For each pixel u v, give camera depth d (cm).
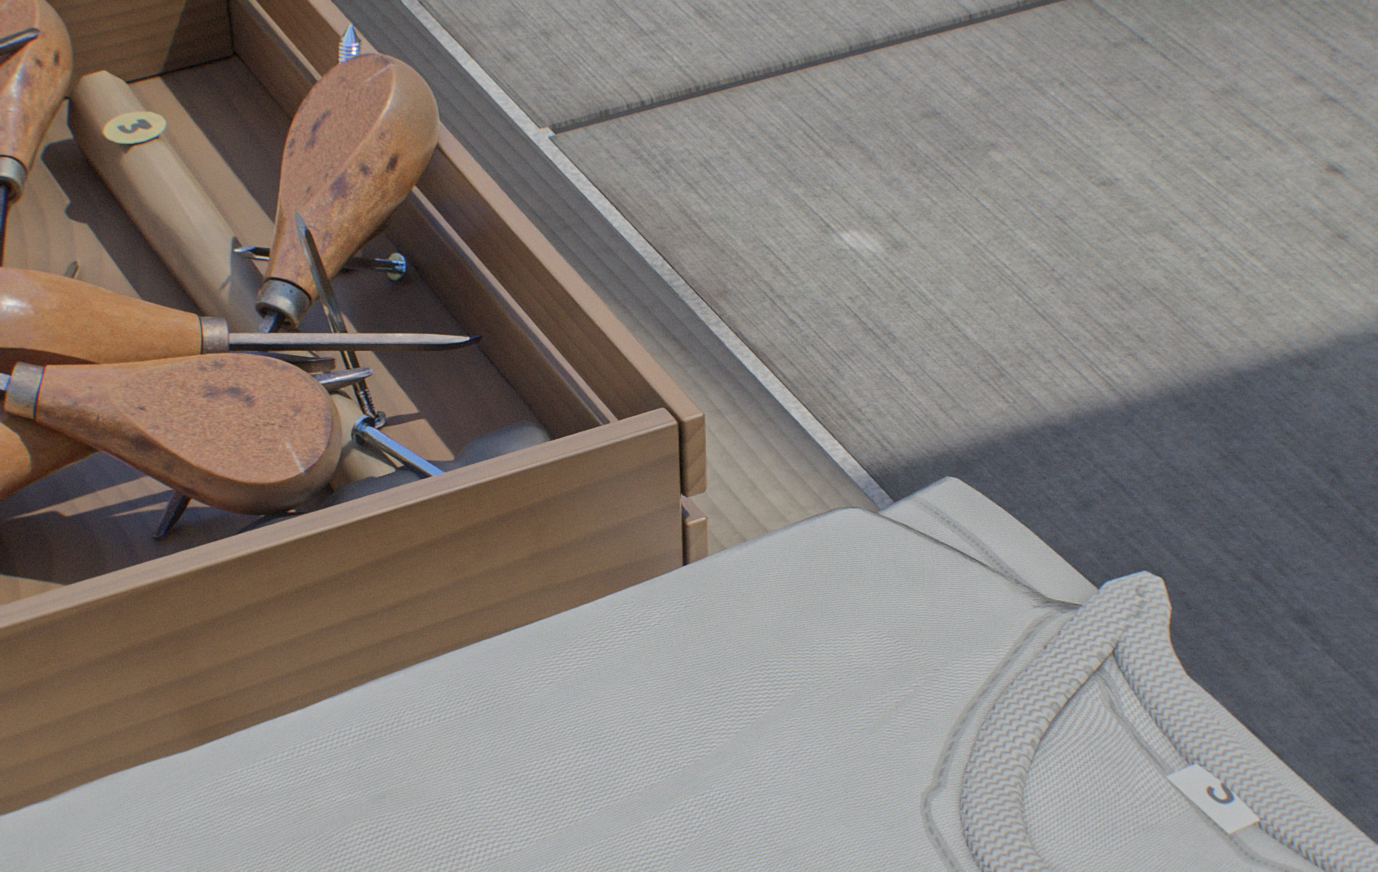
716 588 83.8
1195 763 79.1
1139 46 219.7
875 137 210.6
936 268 197.5
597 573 96.2
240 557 90.1
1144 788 78.5
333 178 105.3
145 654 90.3
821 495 104.8
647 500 95.7
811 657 81.8
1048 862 76.4
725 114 213.6
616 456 94.3
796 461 106.4
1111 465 180.4
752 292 195.8
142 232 115.4
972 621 83.2
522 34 223.4
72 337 99.0
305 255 103.7
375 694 80.6
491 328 108.3
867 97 214.9
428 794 77.6
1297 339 190.1
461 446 105.5
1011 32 221.8
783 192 205.3
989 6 225.1
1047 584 84.9
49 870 75.2
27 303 98.4
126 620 89.4
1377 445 181.3
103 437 97.3
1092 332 191.3
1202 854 76.5
